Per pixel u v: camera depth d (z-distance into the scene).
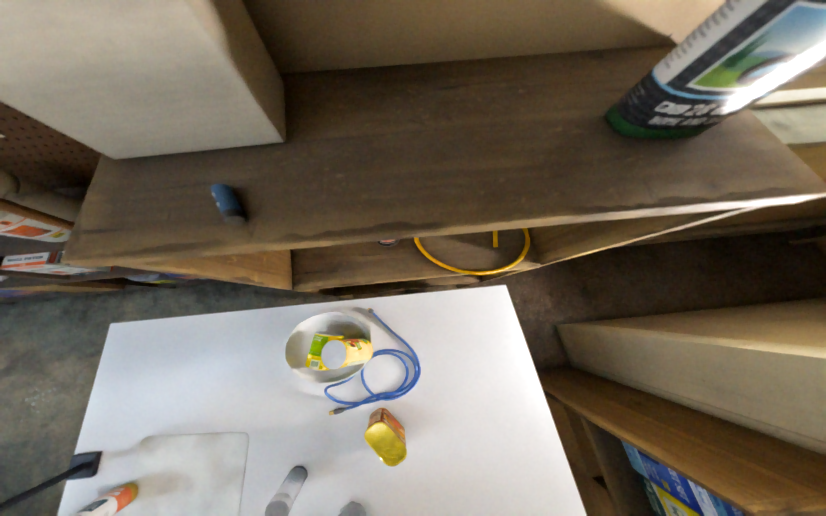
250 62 0.176
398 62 0.265
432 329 0.629
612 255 1.516
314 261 0.573
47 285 1.087
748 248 1.521
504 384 0.579
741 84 0.163
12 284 0.990
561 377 1.134
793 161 0.208
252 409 0.567
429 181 0.205
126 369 0.603
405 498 0.502
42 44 0.129
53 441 1.186
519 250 0.577
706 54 0.155
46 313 1.427
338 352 0.494
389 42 0.244
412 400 0.569
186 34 0.132
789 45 0.139
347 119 0.235
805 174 0.202
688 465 0.531
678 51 0.169
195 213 0.196
